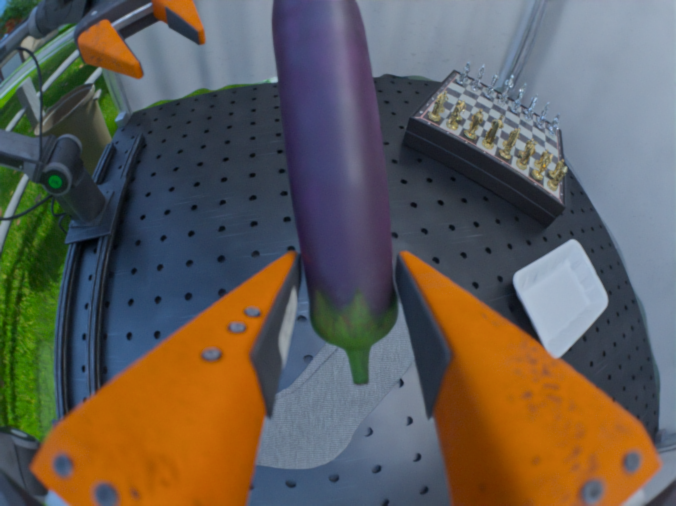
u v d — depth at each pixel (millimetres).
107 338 312
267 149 515
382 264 97
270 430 284
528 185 446
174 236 408
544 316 381
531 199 461
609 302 403
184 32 139
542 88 619
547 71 572
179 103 601
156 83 562
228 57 572
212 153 504
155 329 333
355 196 95
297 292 105
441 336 58
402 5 529
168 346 50
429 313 68
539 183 447
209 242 408
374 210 97
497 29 577
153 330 331
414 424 303
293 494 247
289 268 99
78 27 103
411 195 482
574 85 509
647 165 345
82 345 296
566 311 386
